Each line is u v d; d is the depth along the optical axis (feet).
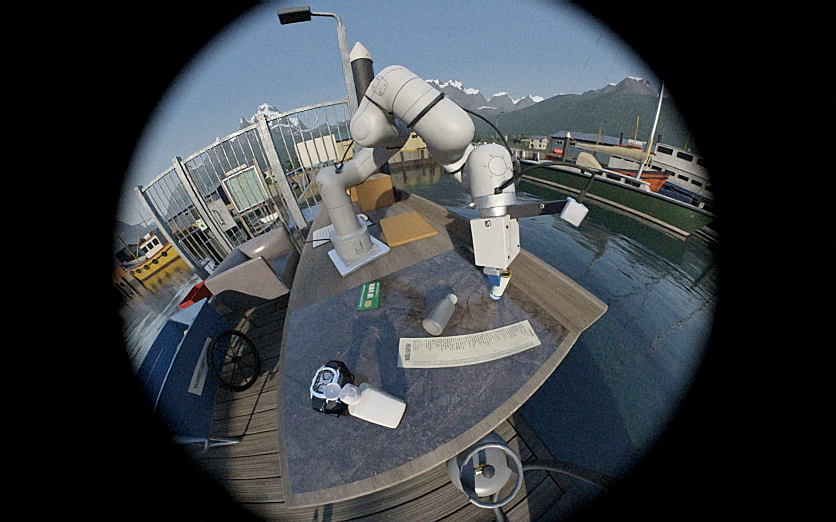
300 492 0.243
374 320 1.031
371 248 1.676
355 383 0.703
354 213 1.435
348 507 0.920
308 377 0.714
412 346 0.863
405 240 1.781
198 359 1.444
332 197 1.201
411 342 0.884
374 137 0.768
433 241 1.770
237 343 3.348
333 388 0.505
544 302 0.963
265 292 3.451
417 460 0.411
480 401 0.583
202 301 2.130
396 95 0.566
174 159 1.915
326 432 0.491
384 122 0.735
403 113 0.631
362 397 0.482
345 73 2.953
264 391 2.391
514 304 0.996
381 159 1.255
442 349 0.829
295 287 1.376
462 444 0.447
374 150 1.192
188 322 1.984
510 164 0.646
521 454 1.408
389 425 0.490
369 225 2.316
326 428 0.506
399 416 0.533
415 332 0.937
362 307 1.120
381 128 0.743
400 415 0.538
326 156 5.100
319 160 5.047
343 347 0.878
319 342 0.905
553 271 0.857
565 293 0.795
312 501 0.225
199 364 1.415
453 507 0.945
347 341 0.912
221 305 4.013
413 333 0.932
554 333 0.767
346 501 0.999
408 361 0.792
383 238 1.952
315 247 1.983
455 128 0.588
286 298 4.953
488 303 1.039
